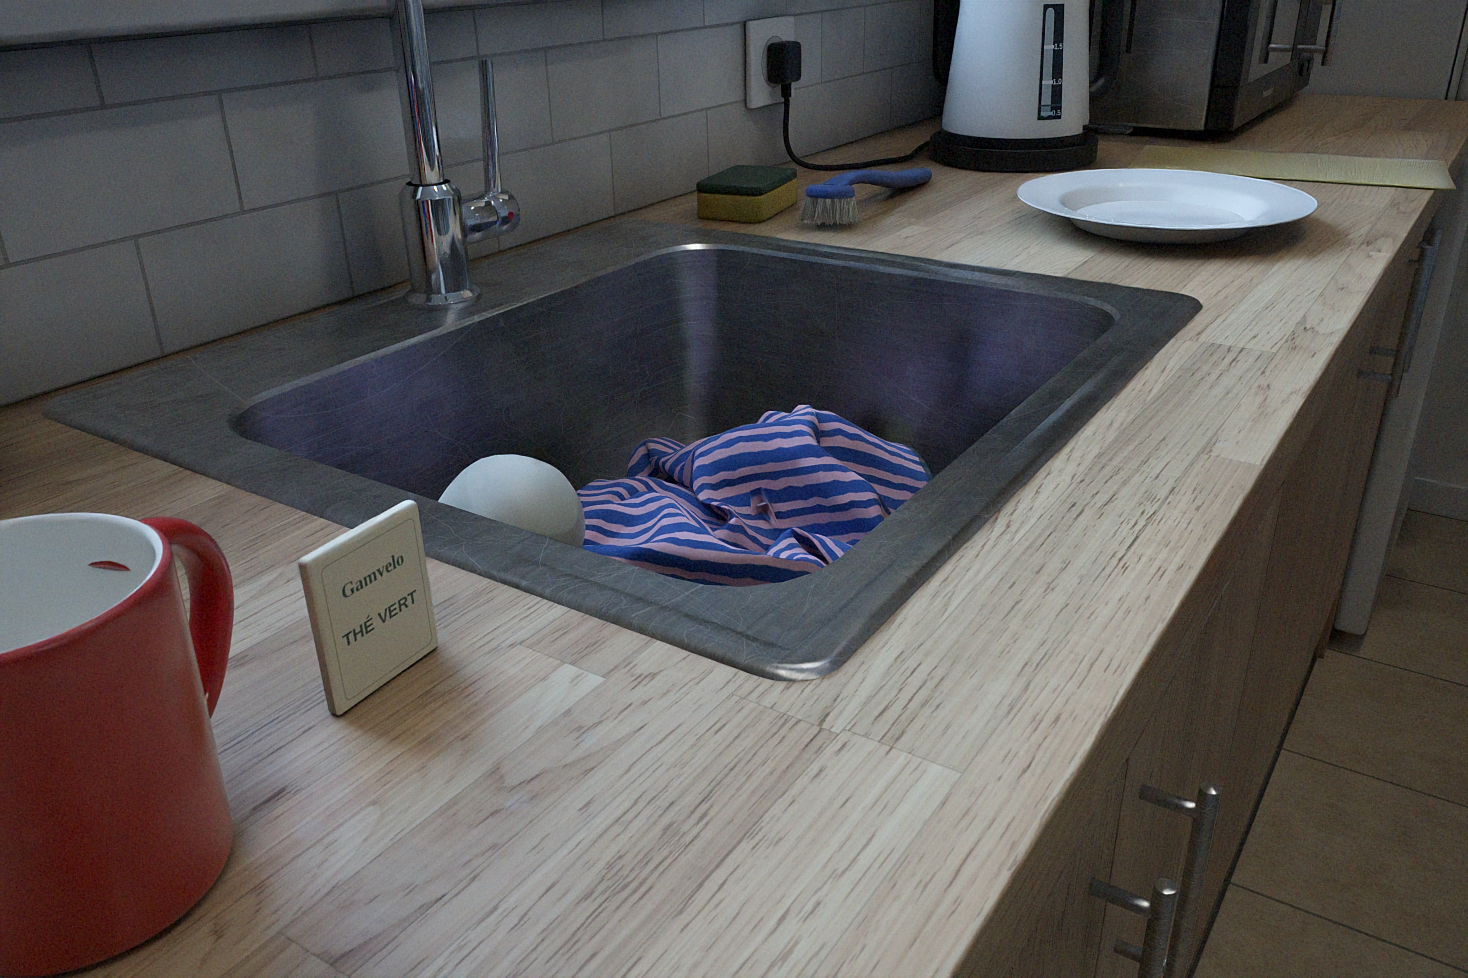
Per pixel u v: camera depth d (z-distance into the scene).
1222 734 1.011
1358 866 1.569
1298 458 1.021
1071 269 0.884
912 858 0.332
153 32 0.661
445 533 0.509
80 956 0.296
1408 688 1.926
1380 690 1.923
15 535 0.321
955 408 0.894
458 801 0.357
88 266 0.688
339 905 0.320
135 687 0.285
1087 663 0.417
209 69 0.722
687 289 0.976
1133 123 1.401
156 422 0.634
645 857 0.334
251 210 0.767
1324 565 1.546
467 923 0.313
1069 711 0.392
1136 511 0.522
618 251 0.950
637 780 0.364
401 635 0.414
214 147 0.736
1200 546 0.492
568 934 0.309
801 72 1.283
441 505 0.536
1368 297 0.807
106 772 0.284
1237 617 0.918
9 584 0.325
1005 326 0.851
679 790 0.360
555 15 0.956
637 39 1.046
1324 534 1.433
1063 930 0.612
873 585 0.462
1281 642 1.279
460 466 0.808
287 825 0.349
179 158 0.719
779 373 0.973
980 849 0.334
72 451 0.607
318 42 0.781
